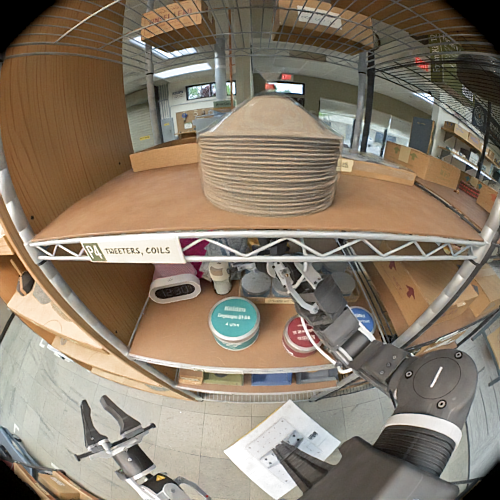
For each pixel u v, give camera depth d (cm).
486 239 13.8
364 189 23.2
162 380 58.3
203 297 56.1
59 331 37.3
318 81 314.0
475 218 20.3
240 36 81.6
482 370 66.7
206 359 41.0
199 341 44.8
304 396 100.6
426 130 136.9
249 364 40.2
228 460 68.1
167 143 51.5
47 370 87.4
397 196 22.4
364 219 16.0
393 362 19.3
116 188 27.5
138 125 379.1
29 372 76.1
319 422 85.2
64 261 26.5
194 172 29.7
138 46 106.3
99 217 18.3
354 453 10.7
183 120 385.8
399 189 25.5
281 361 40.5
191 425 85.2
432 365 12.9
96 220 17.7
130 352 40.5
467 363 9.0
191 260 16.8
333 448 45.5
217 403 98.5
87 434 12.3
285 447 41.5
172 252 15.9
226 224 15.2
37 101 10.4
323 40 25.8
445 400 7.9
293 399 99.7
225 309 44.6
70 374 93.7
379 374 19.5
